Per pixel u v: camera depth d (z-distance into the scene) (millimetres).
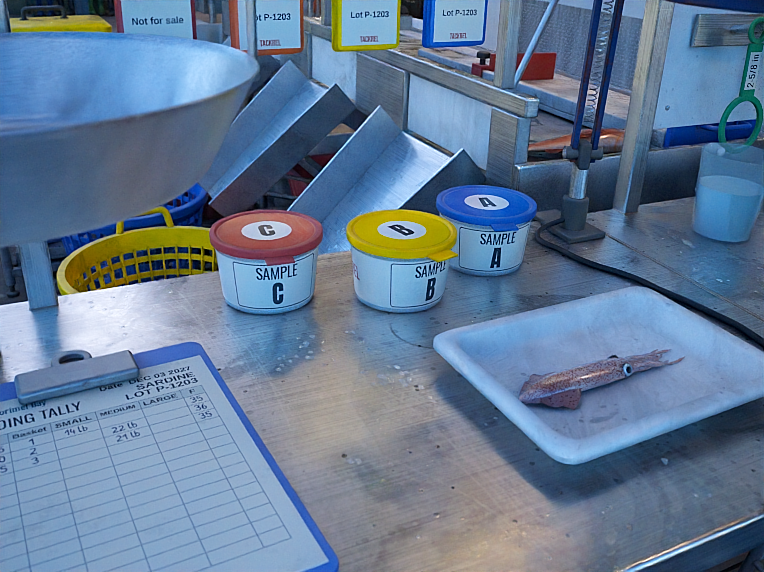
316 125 1609
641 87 1004
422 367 693
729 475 566
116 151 347
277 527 498
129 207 385
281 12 723
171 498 520
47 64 568
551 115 1623
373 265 766
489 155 1172
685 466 574
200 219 2224
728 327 779
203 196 2151
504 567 479
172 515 505
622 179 1068
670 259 935
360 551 489
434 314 787
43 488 524
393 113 1458
